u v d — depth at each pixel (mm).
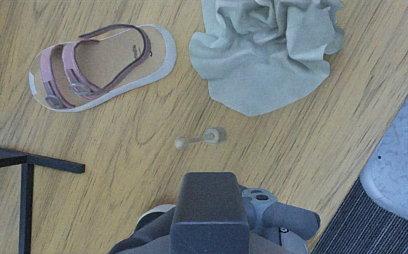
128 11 426
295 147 371
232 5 345
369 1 336
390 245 1088
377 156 854
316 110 361
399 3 328
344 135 354
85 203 472
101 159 457
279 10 327
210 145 404
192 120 409
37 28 476
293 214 133
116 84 387
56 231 493
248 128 387
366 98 344
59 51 444
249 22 372
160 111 422
